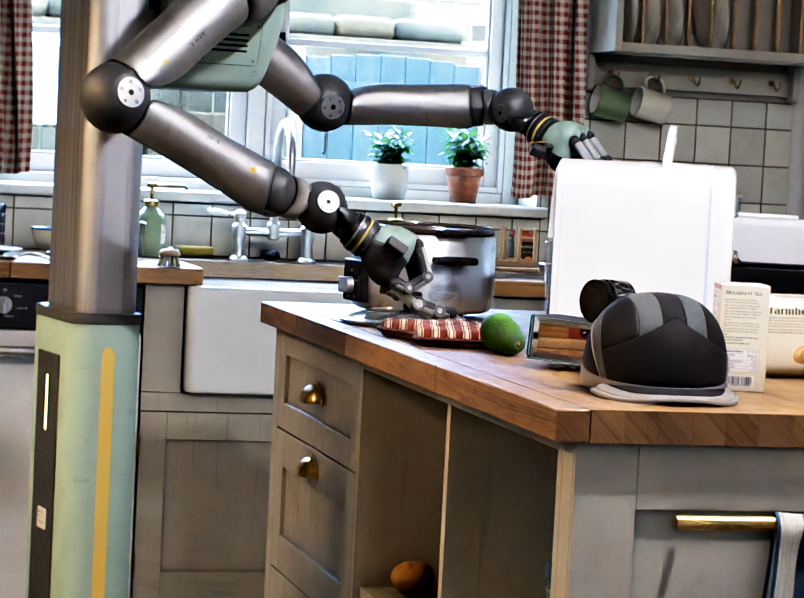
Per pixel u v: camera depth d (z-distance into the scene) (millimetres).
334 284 6177
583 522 2849
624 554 2865
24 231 6155
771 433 2889
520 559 3424
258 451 5758
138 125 3350
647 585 2884
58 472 3630
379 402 3883
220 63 3633
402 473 3901
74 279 3629
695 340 2976
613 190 3597
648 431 2849
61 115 3713
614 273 3603
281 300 5702
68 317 3601
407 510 3908
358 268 4300
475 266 4287
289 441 4404
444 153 6528
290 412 4404
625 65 6514
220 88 3662
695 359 2973
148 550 5699
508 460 3409
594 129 6529
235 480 5749
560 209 3609
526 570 3428
